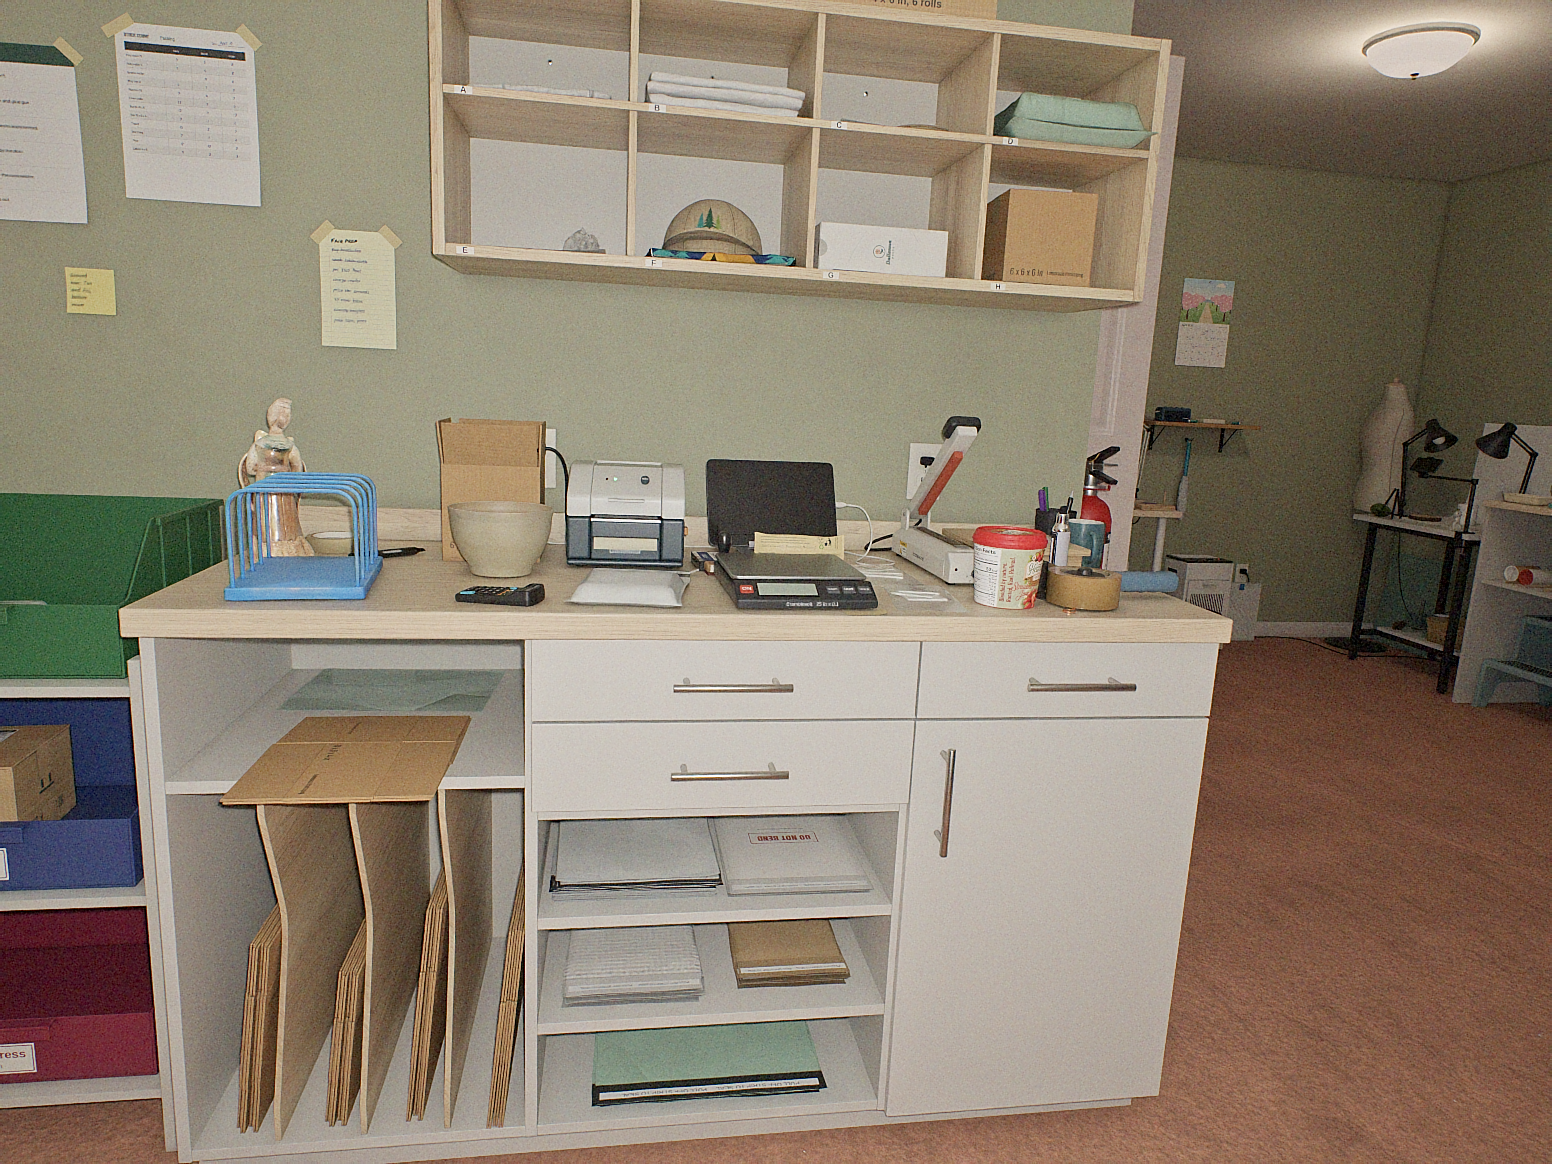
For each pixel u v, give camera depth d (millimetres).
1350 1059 1930
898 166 1835
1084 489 2185
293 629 1297
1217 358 5161
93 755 1832
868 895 1589
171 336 1765
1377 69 3334
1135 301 1728
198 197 1728
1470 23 3103
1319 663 4986
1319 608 5549
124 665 1455
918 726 1490
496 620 1337
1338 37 3271
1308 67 3568
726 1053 1693
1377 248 5191
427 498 1888
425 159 1776
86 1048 1549
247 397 1804
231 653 1579
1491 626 4359
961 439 1704
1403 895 2604
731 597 1463
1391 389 5117
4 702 1789
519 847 2022
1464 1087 1865
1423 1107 1805
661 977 1600
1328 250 5150
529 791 1432
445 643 1918
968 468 2049
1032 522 2095
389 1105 1565
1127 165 1742
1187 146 4726
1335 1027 2028
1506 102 3850
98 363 1754
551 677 1386
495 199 1799
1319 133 4399
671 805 1451
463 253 1539
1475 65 3466
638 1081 1615
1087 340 2038
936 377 2002
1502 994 2174
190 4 1673
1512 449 4773
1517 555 4311
